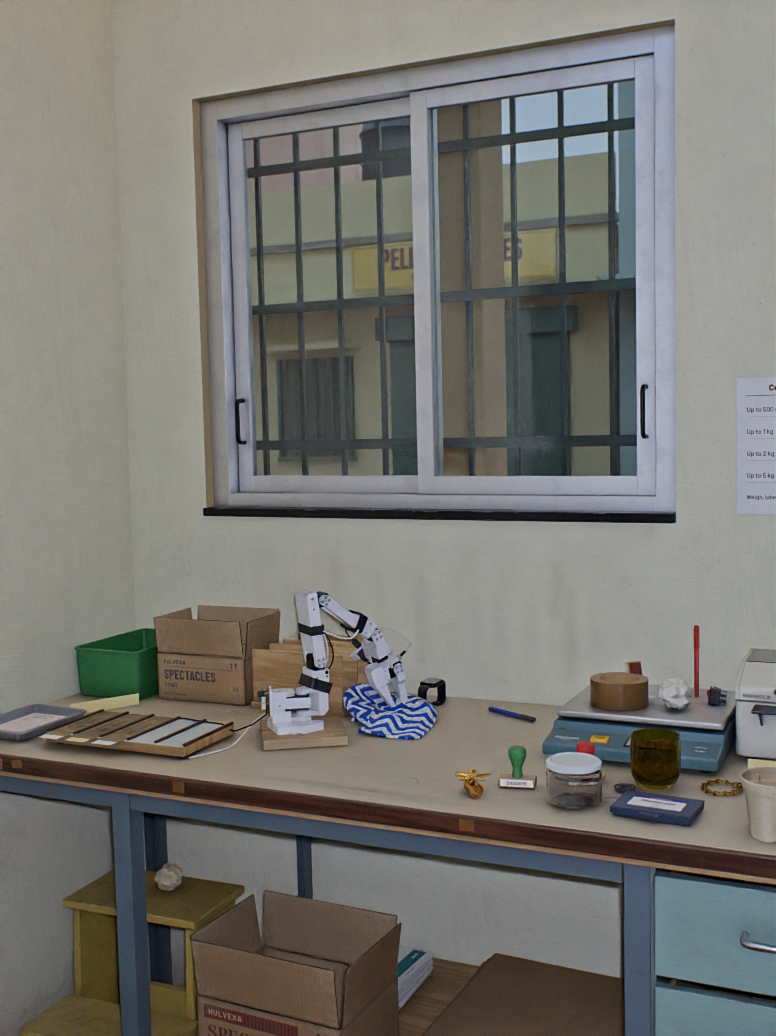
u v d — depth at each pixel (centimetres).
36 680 255.7
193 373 274.1
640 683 207.4
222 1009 208.3
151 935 284.4
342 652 242.5
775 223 216.7
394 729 221.8
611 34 229.5
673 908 165.8
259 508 267.6
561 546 239.5
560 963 247.2
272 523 268.3
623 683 207.4
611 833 166.4
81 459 268.2
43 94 255.2
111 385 277.6
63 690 263.7
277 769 200.7
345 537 260.6
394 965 214.3
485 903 253.5
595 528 236.1
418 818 177.9
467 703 244.2
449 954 258.2
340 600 262.5
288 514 264.3
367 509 256.5
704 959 164.5
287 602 268.4
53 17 257.8
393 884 262.8
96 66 271.1
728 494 224.4
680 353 226.0
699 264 223.1
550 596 241.4
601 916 242.5
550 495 243.6
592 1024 211.3
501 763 201.2
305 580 265.9
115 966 258.8
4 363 245.6
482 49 237.8
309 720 220.3
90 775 204.7
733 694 217.6
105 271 275.1
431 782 191.6
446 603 251.5
